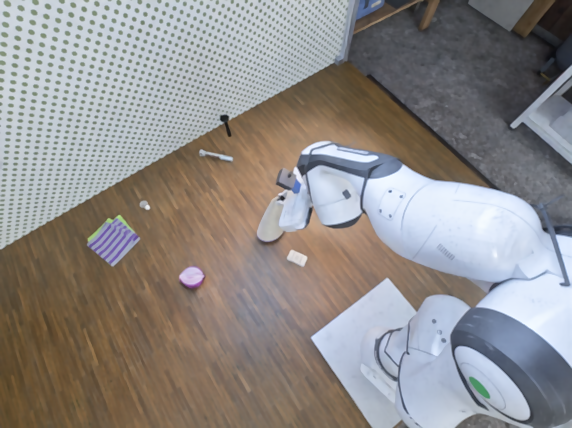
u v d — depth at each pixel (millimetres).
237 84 1106
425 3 2674
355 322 891
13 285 979
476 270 285
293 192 754
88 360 883
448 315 536
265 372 859
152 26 772
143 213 1071
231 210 1066
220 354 881
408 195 360
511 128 2083
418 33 2515
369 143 1164
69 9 640
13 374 872
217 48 938
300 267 978
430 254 323
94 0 655
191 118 1101
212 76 1010
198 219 1056
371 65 2378
